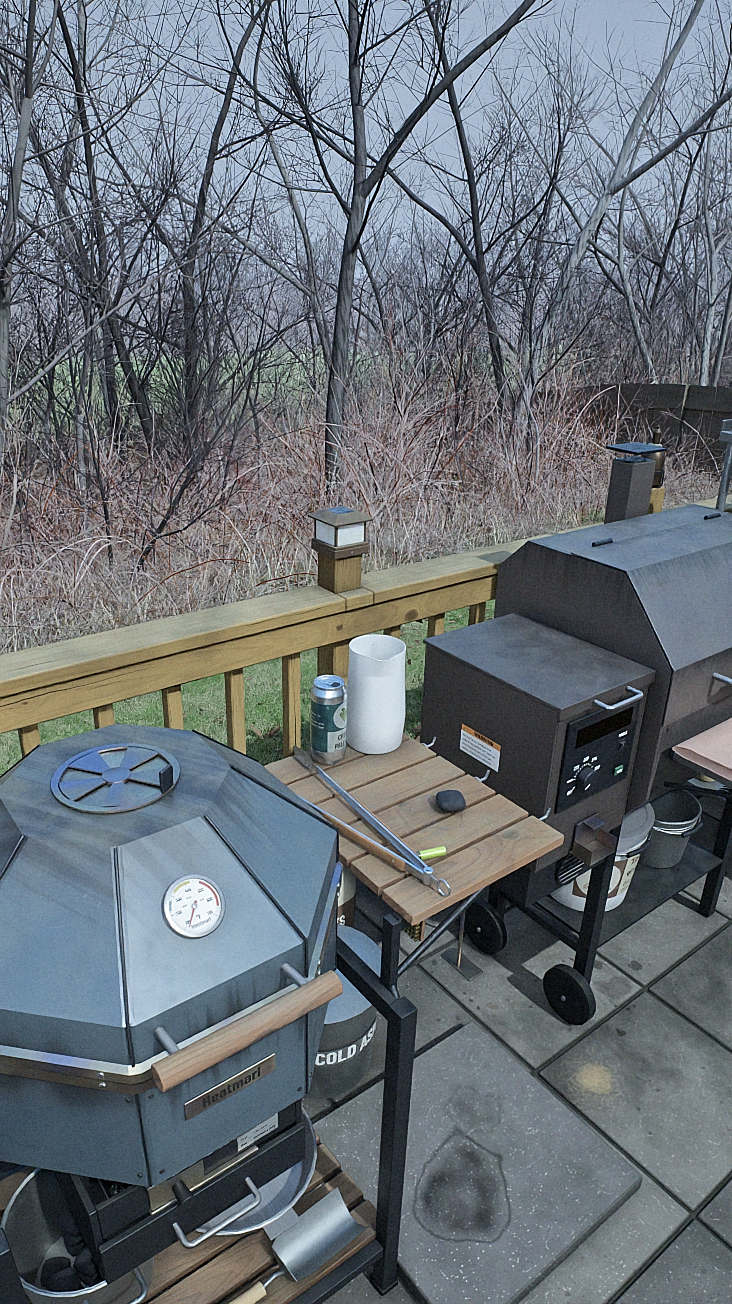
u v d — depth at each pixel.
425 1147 1.697
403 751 1.568
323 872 1.088
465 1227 1.546
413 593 2.342
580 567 1.725
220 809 1.016
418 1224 1.549
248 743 3.934
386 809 1.395
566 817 1.627
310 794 1.428
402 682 1.524
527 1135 1.727
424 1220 1.556
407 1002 1.197
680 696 1.650
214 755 1.112
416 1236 1.528
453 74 8.599
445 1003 2.104
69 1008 0.862
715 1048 1.989
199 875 0.944
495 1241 1.522
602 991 2.152
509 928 2.360
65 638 6.250
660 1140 1.763
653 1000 2.127
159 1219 1.135
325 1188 1.488
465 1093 1.818
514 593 1.894
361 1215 1.444
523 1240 1.525
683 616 1.672
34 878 0.918
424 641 1.728
